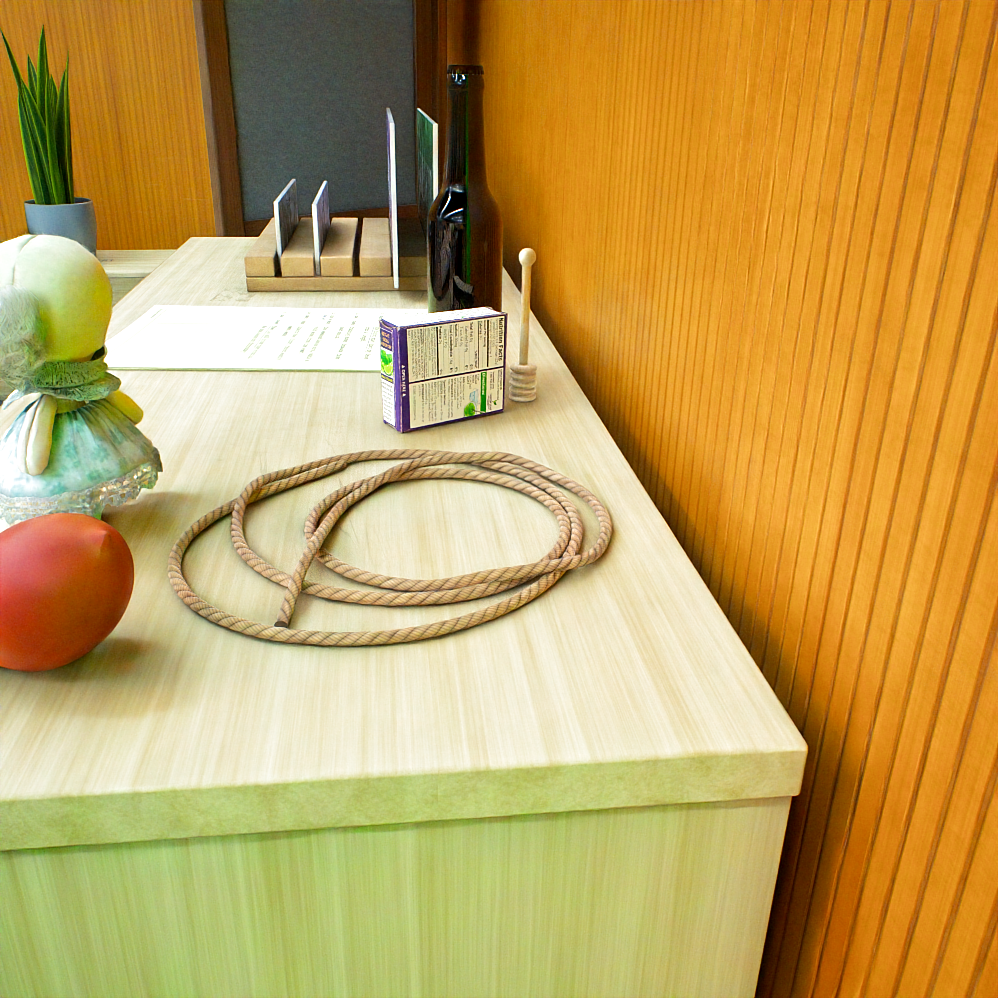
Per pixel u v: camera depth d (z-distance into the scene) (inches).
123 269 84.08
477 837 13.81
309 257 39.94
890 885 13.36
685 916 14.99
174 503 20.66
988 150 10.70
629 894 14.65
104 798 12.48
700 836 14.32
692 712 14.20
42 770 12.78
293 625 16.22
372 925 14.29
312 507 20.60
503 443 24.36
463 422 25.77
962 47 11.12
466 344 24.98
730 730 13.82
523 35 44.49
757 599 17.93
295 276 40.20
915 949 12.75
